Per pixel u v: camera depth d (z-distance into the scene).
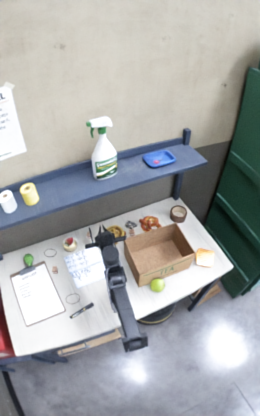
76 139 0.909
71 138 0.894
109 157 0.883
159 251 1.179
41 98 0.717
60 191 0.901
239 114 1.159
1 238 1.070
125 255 1.138
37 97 0.707
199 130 1.175
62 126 0.838
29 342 0.815
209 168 1.452
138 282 1.007
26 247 1.184
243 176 1.313
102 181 0.941
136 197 1.330
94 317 0.933
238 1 0.645
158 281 0.996
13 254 1.146
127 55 0.734
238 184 1.380
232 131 1.297
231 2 0.646
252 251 1.409
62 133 0.860
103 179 0.942
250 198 1.309
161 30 0.696
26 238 1.157
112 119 0.917
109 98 0.842
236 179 1.384
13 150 0.801
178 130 1.114
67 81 0.717
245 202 1.364
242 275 1.540
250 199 1.311
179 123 1.084
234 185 1.420
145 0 0.574
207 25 0.727
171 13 0.646
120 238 0.921
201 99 1.028
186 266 1.075
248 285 1.587
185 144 1.136
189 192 1.536
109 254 0.780
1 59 0.538
